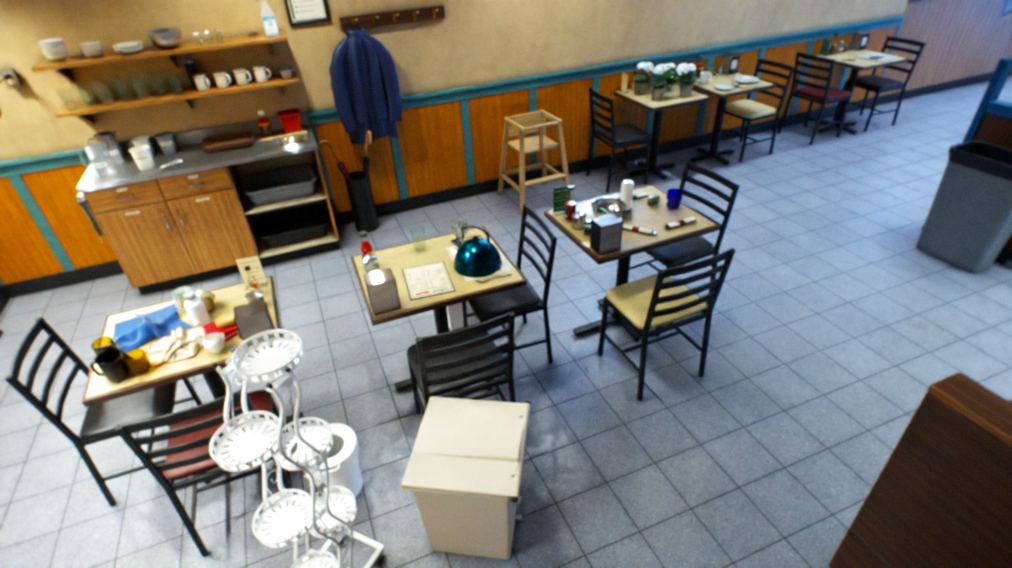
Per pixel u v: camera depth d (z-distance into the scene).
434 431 2.212
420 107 4.555
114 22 3.538
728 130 5.731
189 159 3.812
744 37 5.403
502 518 2.092
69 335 3.722
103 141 3.698
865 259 3.953
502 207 4.942
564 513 2.445
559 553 2.297
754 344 3.282
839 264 3.919
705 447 2.694
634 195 3.269
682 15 5.025
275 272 4.242
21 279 4.111
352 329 3.609
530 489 2.554
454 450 2.124
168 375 2.217
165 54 3.505
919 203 4.586
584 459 2.674
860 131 5.970
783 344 3.268
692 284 3.816
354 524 2.456
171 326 2.481
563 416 2.904
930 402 1.552
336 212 4.761
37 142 3.717
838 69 6.073
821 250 4.081
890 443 2.656
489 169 5.100
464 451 2.115
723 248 4.177
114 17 3.525
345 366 3.317
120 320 2.546
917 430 1.611
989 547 1.503
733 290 3.734
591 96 4.945
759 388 2.992
